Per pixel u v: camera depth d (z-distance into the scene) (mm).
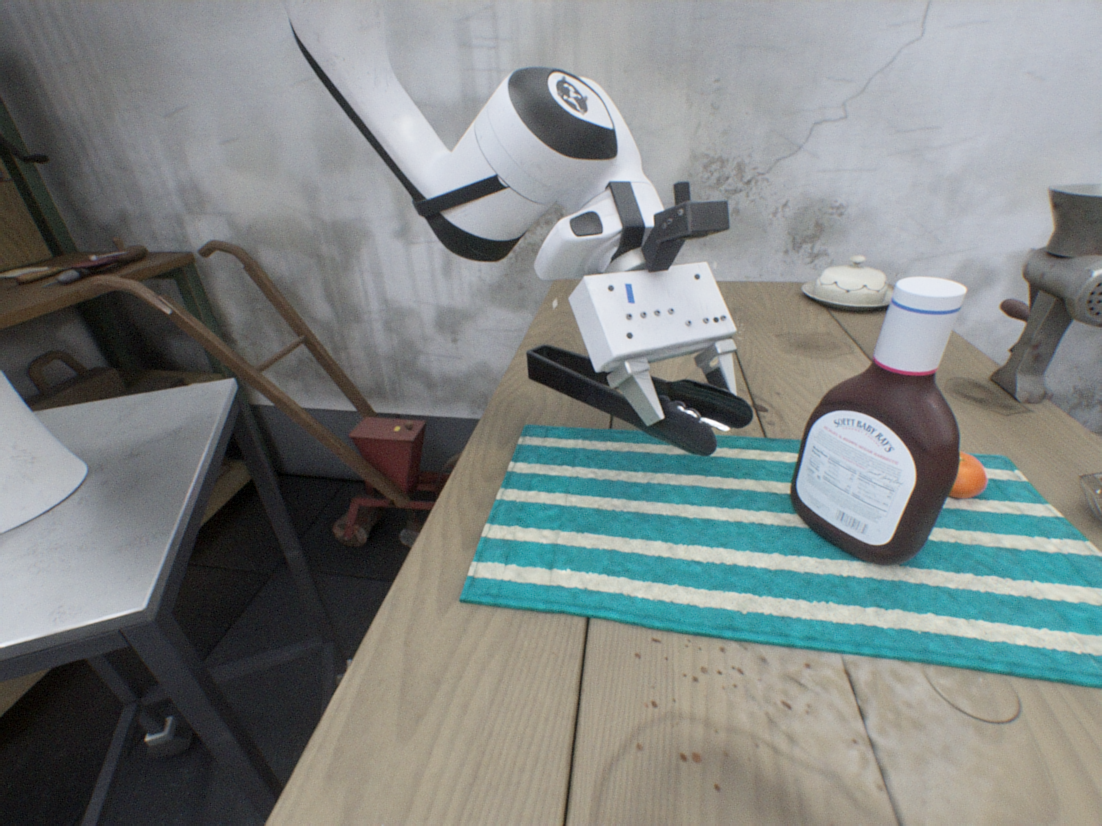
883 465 392
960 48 930
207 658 1231
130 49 1191
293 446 1771
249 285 1465
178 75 1201
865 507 416
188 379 1495
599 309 423
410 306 1406
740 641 390
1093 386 1191
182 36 1156
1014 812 291
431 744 335
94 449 593
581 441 622
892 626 391
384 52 443
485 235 464
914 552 418
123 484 533
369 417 1394
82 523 483
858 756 319
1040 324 635
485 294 1348
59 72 1248
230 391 713
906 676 362
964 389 703
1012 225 1056
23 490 486
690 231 377
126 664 1226
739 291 1097
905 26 928
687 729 337
